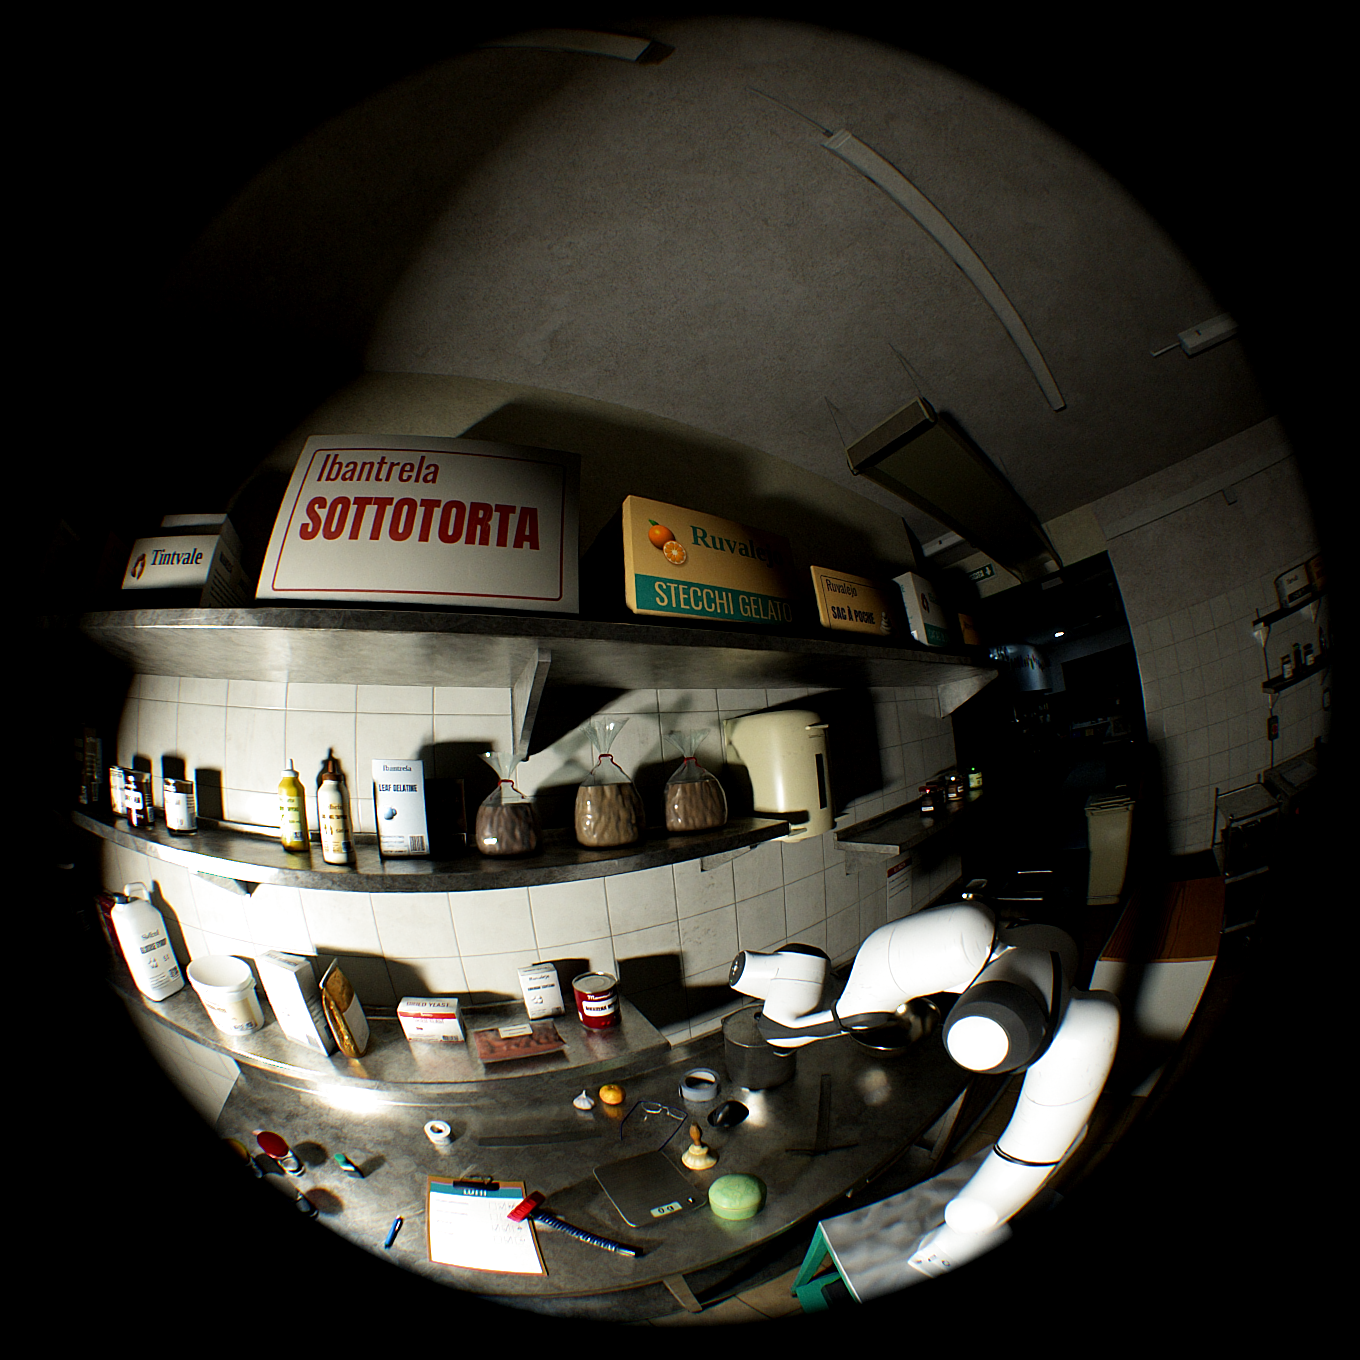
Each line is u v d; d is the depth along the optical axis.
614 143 0.387
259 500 0.693
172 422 0.431
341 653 0.558
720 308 0.981
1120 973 0.560
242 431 0.647
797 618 0.984
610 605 0.865
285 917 0.539
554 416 1.235
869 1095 0.564
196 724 0.514
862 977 0.372
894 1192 0.348
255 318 0.434
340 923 0.618
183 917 0.324
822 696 1.499
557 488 0.717
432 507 0.596
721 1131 0.541
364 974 0.602
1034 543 1.914
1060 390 1.024
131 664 0.328
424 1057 0.471
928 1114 0.413
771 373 1.267
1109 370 0.761
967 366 1.084
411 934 0.703
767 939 1.149
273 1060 0.220
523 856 0.741
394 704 0.828
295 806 0.560
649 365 1.210
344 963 0.585
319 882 0.450
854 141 0.301
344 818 0.557
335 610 0.465
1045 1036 0.141
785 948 0.575
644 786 1.090
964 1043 0.189
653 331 1.062
